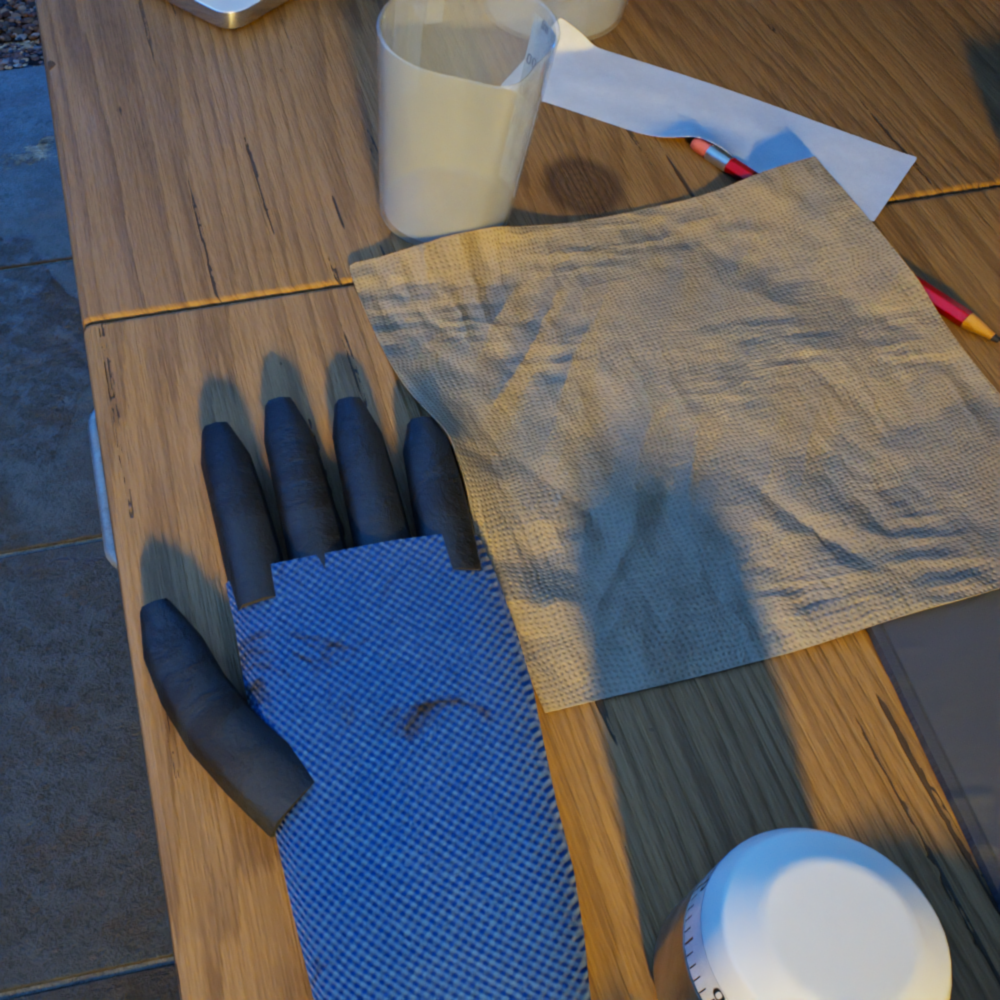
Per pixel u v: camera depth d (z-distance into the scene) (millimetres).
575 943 315
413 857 324
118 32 603
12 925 1215
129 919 1217
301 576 379
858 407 444
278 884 339
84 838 1269
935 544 403
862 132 546
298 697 354
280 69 581
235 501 398
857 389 449
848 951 266
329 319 477
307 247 503
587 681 376
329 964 311
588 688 375
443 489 399
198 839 348
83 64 586
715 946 274
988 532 406
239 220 514
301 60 586
